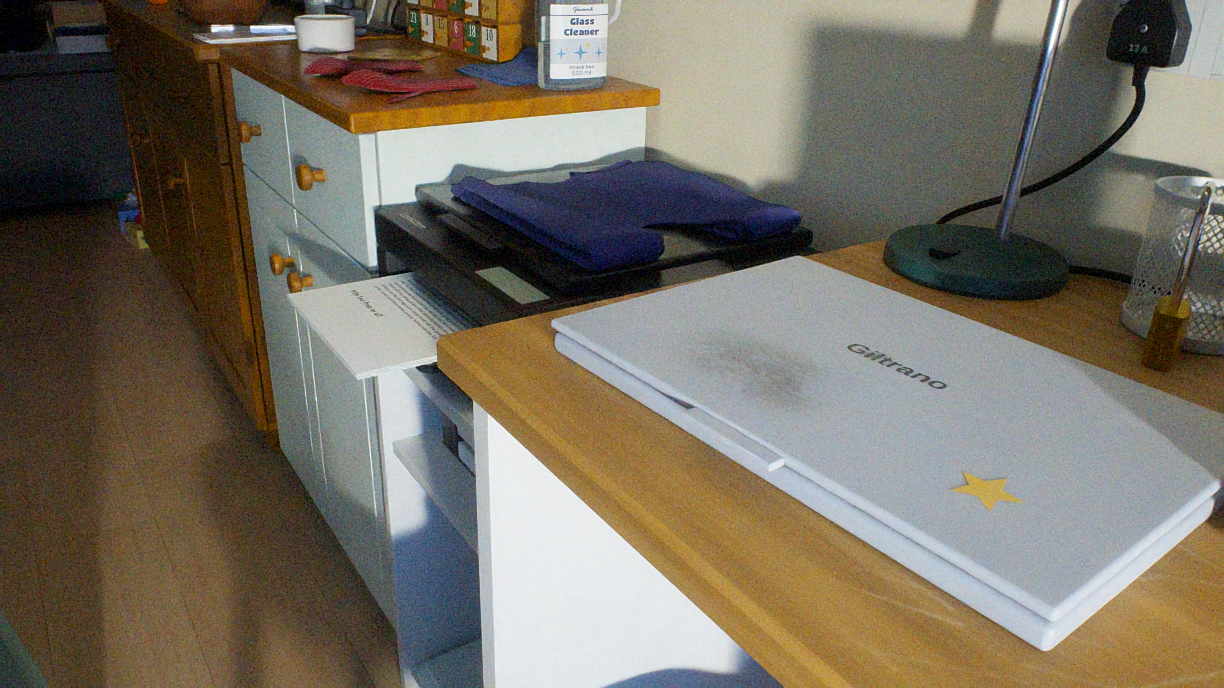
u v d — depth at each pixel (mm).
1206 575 378
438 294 947
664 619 757
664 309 569
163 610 1415
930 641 339
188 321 2427
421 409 1111
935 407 462
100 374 2133
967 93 807
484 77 1195
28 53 3034
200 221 1871
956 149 829
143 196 2630
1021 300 663
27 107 3058
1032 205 777
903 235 740
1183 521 392
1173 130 669
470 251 884
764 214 878
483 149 1072
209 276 1914
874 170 913
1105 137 712
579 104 1112
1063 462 416
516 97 1080
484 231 889
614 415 490
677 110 1155
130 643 1347
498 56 1305
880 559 383
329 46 1384
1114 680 322
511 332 584
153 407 1999
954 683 320
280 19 1845
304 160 1185
